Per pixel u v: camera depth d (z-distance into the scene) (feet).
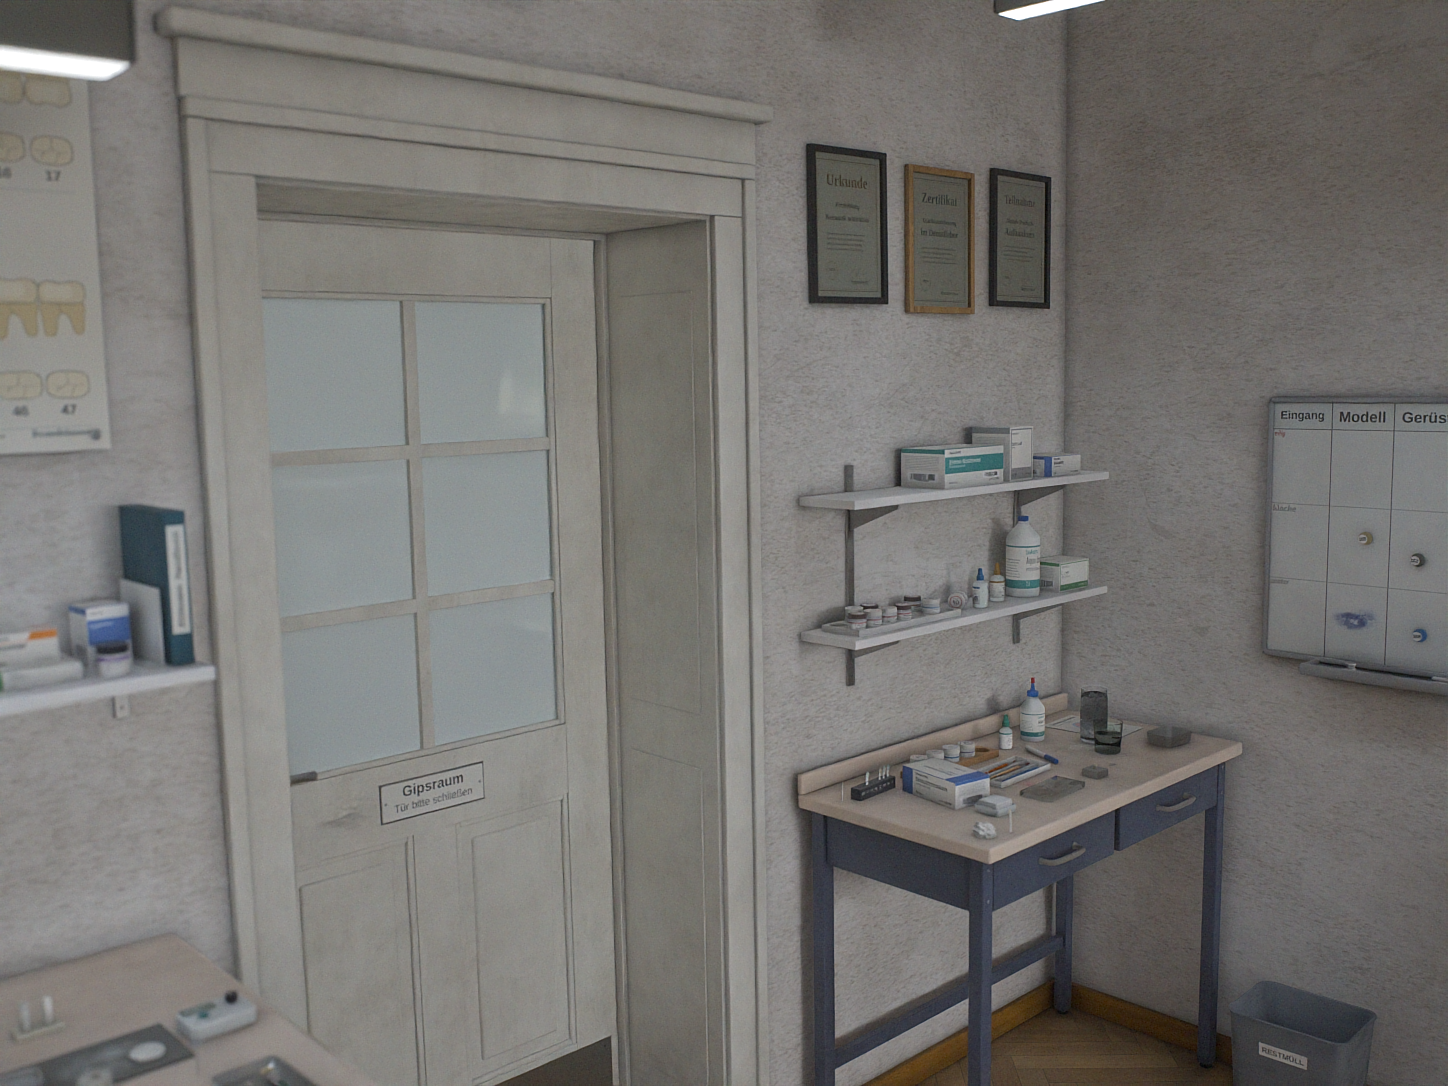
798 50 9.451
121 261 6.460
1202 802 10.859
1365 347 10.079
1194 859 11.516
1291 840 10.868
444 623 9.283
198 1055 5.576
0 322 6.078
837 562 10.128
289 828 7.216
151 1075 5.415
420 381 9.016
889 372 10.372
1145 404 11.450
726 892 9.535
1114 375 11.637
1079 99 11.620
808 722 10.042
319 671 8.673
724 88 9.008
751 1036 9.797
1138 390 11.485
